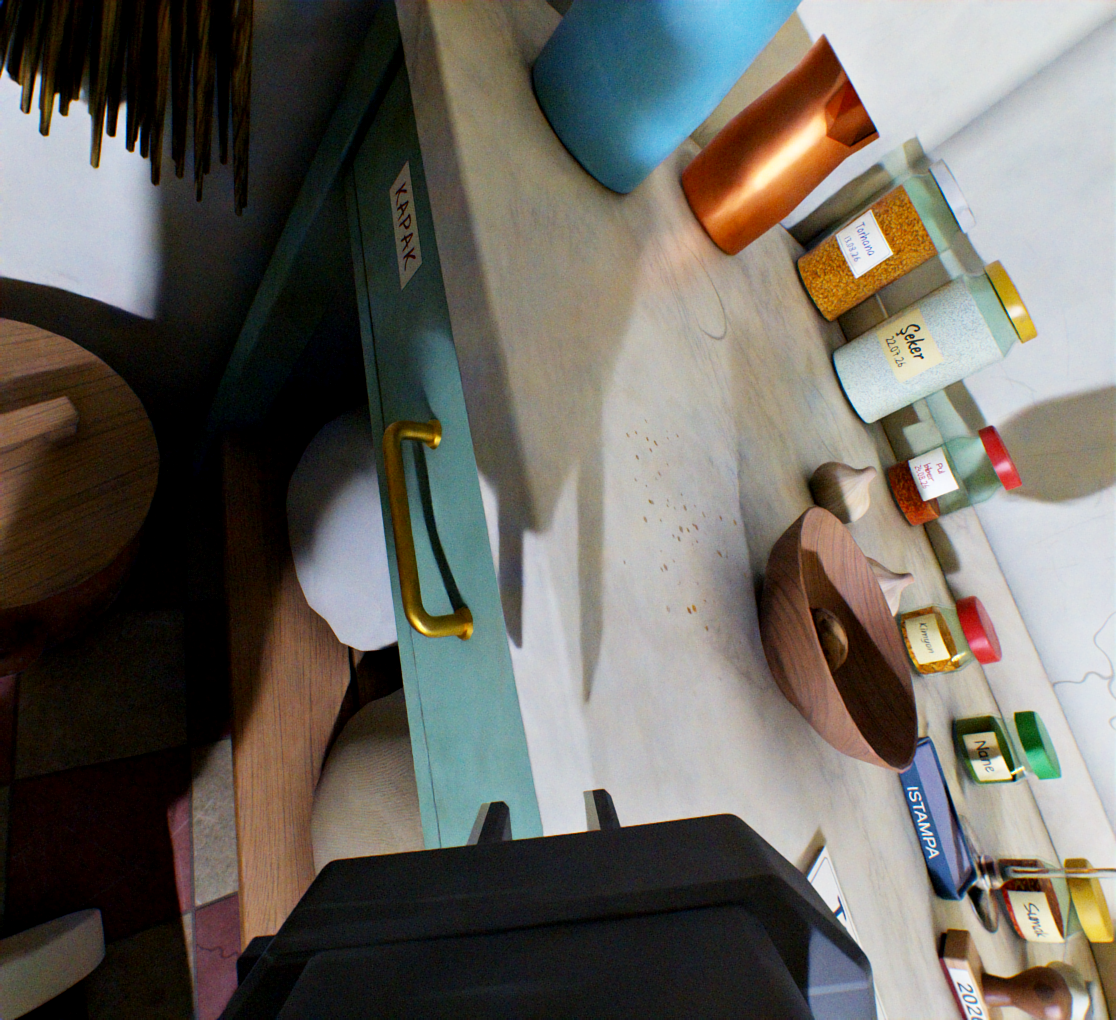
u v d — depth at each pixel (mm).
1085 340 633
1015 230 685
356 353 868
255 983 92
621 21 322
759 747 280
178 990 698
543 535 227
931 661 472
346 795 630
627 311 352
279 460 844
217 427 795
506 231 289
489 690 289
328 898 102
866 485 450
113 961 668
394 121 411
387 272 406
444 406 336
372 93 431
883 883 318
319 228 532
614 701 221
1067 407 642
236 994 93
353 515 692
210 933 740
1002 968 396
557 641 215
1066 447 642
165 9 353
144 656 799
